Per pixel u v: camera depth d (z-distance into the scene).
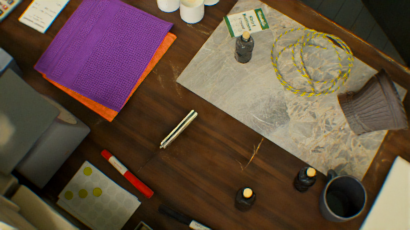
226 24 1.147
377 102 0.979
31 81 1.100
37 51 1.129
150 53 1.110
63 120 0.942
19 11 1.173
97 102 1.067
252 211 0.995
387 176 1.013
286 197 1.006
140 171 1.025
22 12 1.171
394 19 1.711
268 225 0.984
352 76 1.105
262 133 1.054
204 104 1.081
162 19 1.160
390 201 0.982
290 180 1.019
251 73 1.105
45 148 0.906
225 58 1.118
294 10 1.172
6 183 0.826
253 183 1.017
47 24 1.149
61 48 1.121
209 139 1.052
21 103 0.863
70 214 0.989
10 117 0.853
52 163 0.971
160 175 1.022
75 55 1.110
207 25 1.154
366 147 1.042
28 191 0.822
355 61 1.119
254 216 0.991
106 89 1.078
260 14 1.158
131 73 1.093
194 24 1.155
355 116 1.002
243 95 1.086
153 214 0.992
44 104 0.863
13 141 0.836
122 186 1.013
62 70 1.096
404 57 1.758
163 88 1.094
